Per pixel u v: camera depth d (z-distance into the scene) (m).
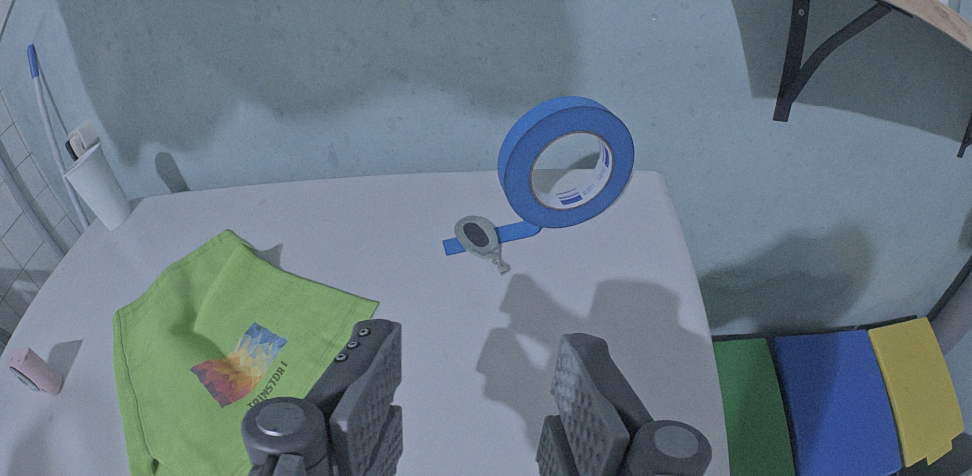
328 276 0.282
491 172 0.352
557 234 0.278
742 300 0.571
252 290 0.275
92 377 0.223
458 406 0.192
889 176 0.325
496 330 0.225
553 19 0.338
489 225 0.284
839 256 0.450
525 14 0.340
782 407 0.466
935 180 0.284
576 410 0.080
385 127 0.468
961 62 0.148
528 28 0.350
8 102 0.525
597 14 0.325
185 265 0.319
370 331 0.093
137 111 0.504
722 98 0.350
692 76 0.344
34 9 0.310
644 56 0.344
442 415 0.189
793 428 0.436
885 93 0.257
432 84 0.415
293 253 0.311
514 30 0.355
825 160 0.354
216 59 0.419
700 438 0.055
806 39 0.267
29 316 0.315
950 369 0.360
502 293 0.246
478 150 0.469
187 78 0.445
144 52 0.413
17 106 0.534
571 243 0.269
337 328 0.240
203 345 0.232
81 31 0.373
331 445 0.067
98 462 0.158
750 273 0.522
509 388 0.196
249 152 0.535
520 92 0.404
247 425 0.051
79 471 0.147
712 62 0.326
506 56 0.377
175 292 0.275
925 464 0.335
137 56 0.418
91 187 0.383
